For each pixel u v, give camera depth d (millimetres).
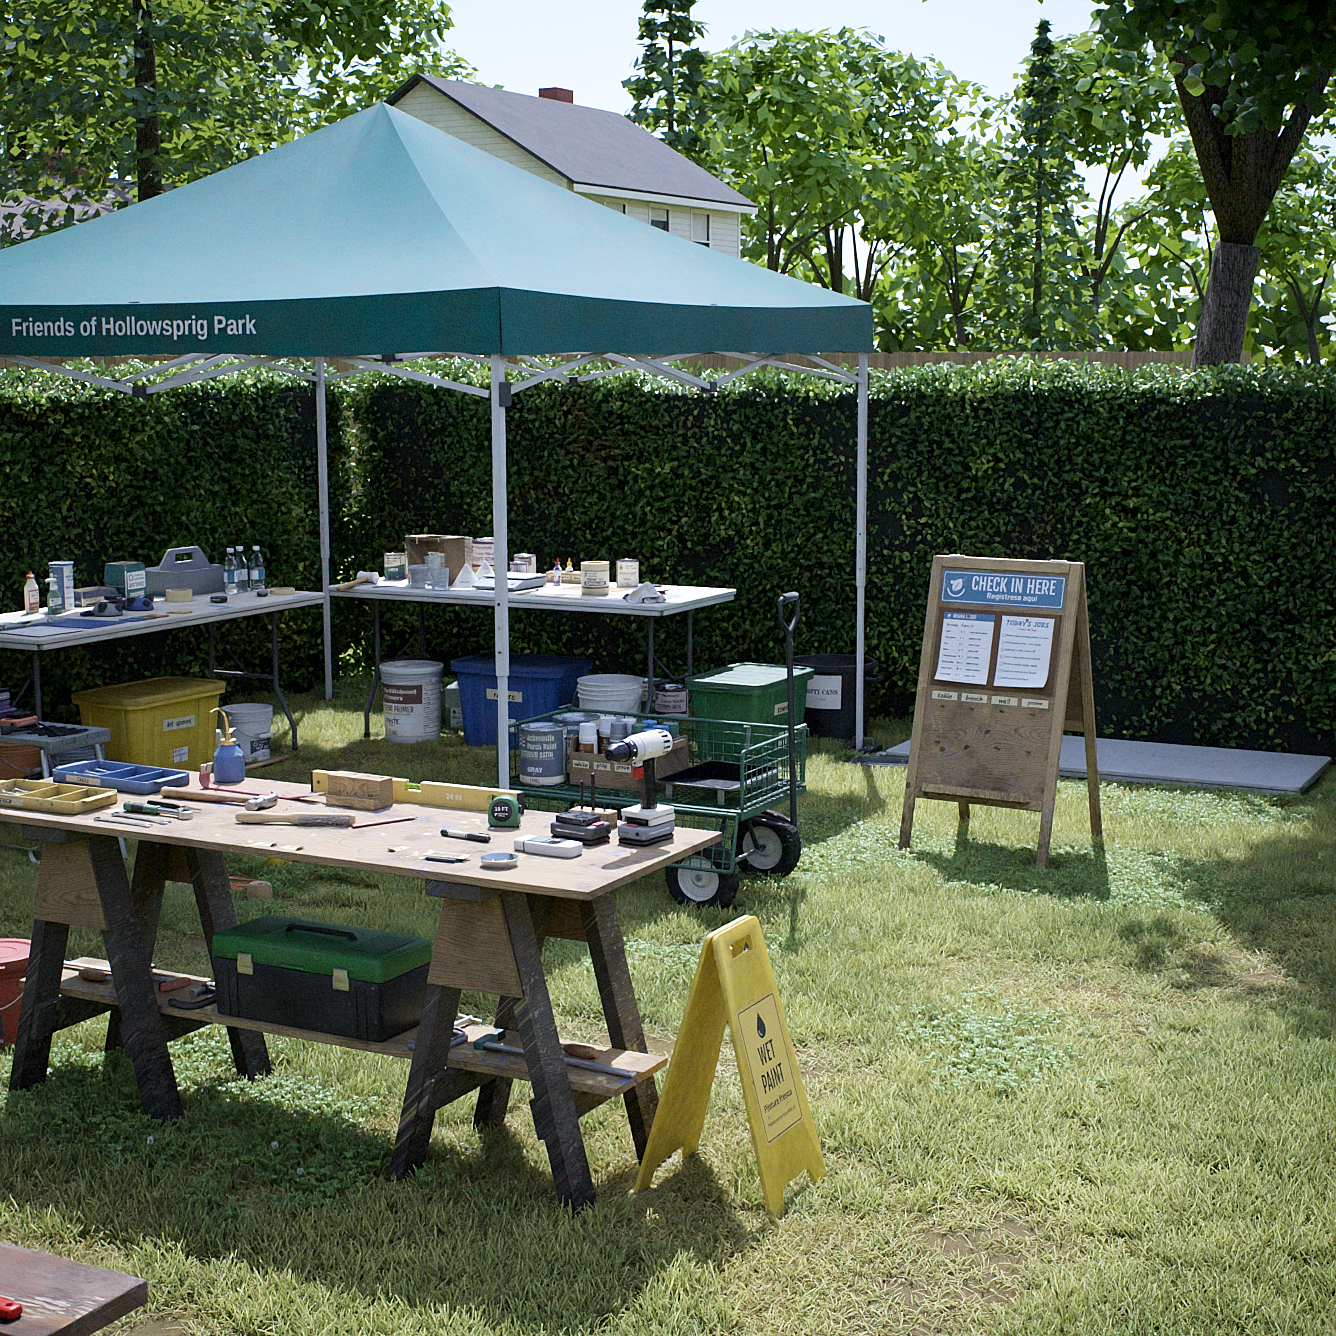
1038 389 9868
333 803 5119
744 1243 4368
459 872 4458
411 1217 4400
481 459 11336
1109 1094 5189
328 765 9567
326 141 8644
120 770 5425
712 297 8371
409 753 9789
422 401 11480
